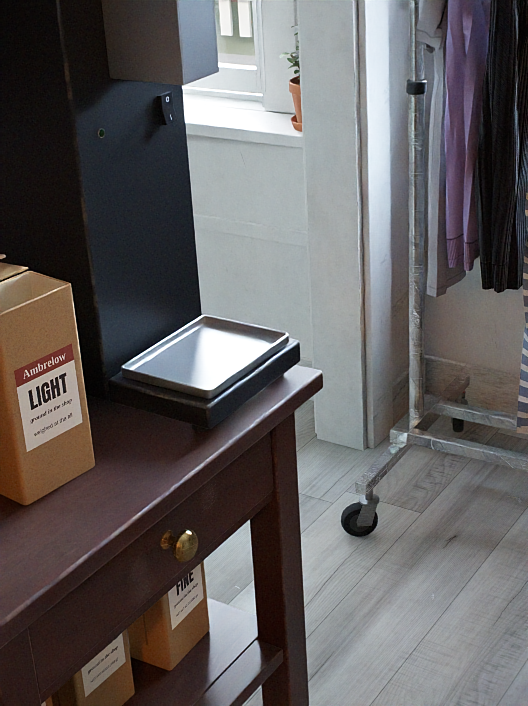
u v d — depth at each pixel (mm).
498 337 2799
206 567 2379
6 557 1082
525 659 2086
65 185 1220
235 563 2386
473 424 2831
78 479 1196
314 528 2481
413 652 2118
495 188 1974
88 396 1356
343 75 2397
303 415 2916
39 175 1235
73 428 1179
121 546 1118
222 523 1318
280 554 1440
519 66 1936
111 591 1169
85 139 1200
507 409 2846
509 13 1852
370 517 2413
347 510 2416
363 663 2100
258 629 1514
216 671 1471
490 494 2558
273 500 1411
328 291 2627
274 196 2817
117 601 1180
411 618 2203
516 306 2741
